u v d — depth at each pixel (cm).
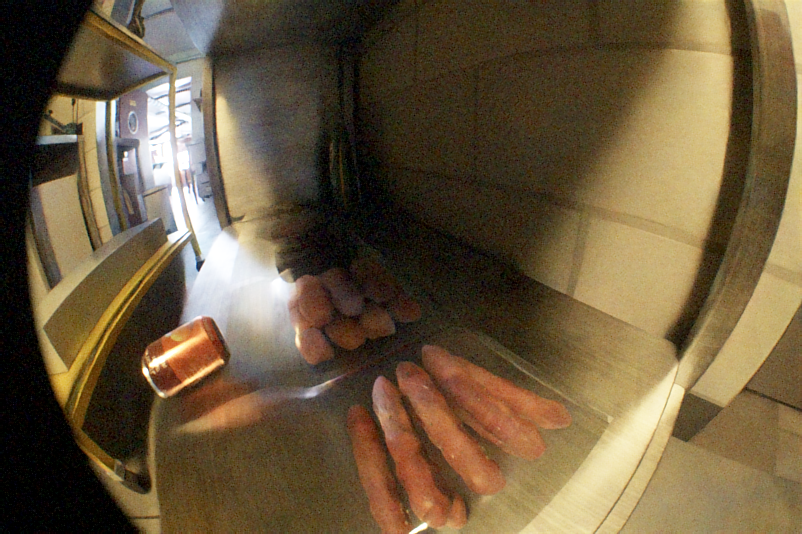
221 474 6.6
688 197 22.5
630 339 25.9
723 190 19.2
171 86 34.9
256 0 26.0
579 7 23.3
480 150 44.6
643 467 13.4
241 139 59.0
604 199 30.7
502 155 41.2
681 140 21.3
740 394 29.2
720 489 13.8
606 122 27.3
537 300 34.2
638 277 29.6
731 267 16.0
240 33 36.0
